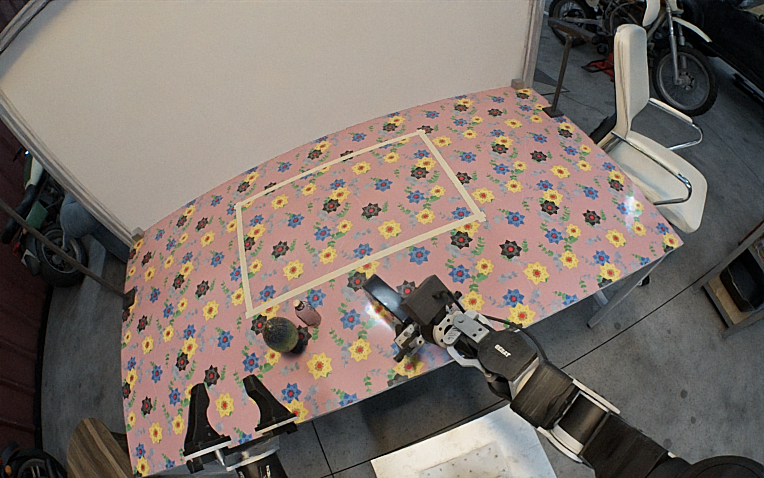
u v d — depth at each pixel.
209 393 0.647
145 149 0.666
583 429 0.338
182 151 0.756
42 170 1.242
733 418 1.188
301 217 0.848
